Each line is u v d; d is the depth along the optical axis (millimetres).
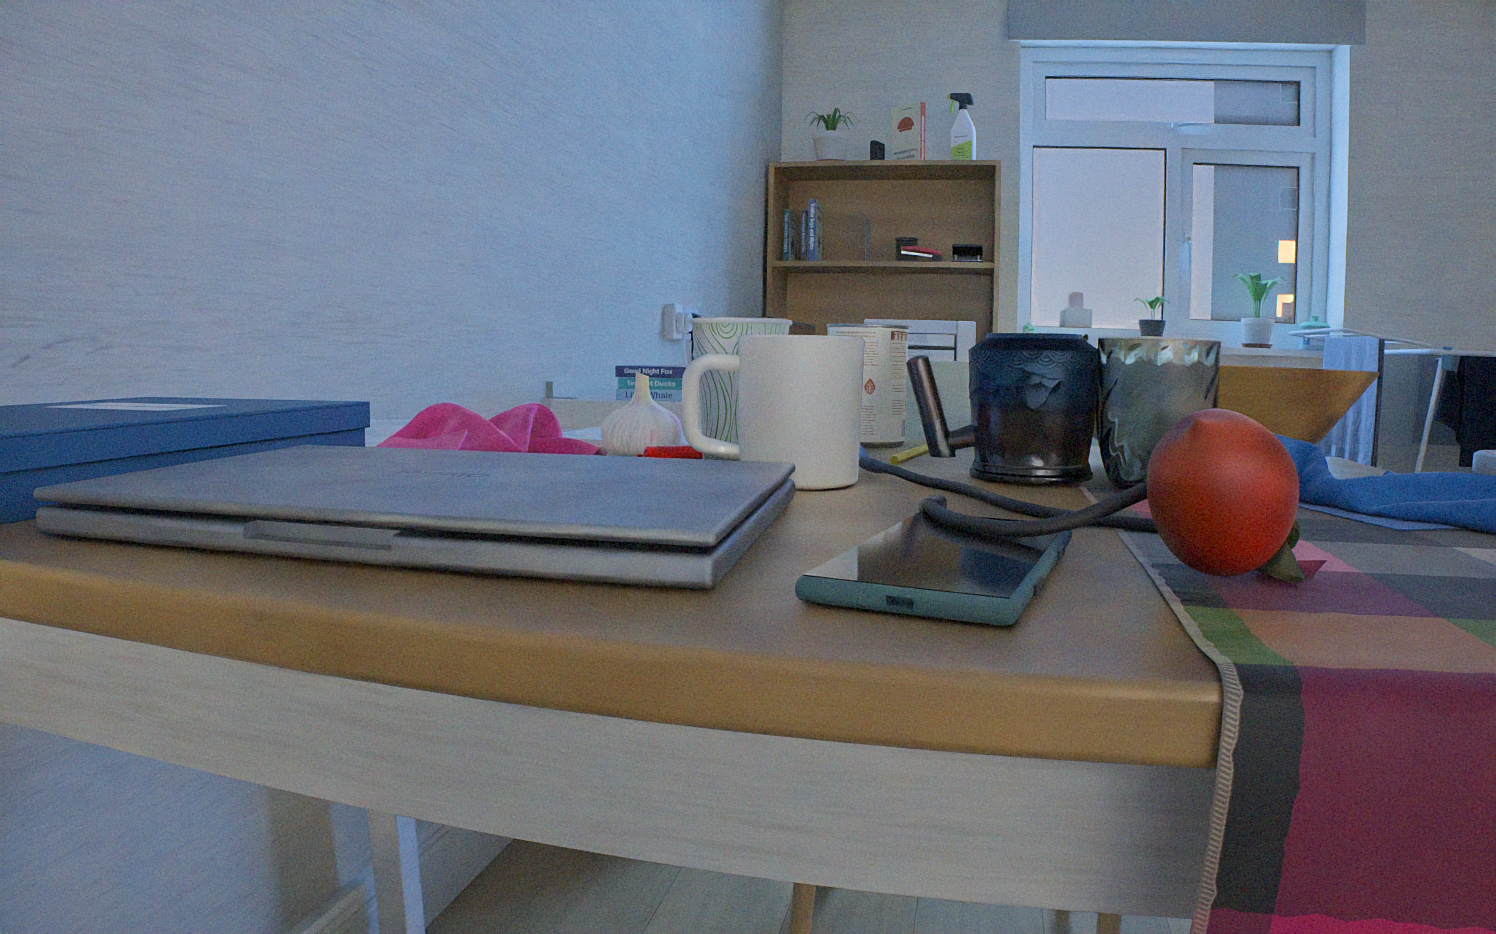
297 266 1030
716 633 290
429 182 1287
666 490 425
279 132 978
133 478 428
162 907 843
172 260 846
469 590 335
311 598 315
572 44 1715
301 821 1061
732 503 391
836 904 1405
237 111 912
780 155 3621
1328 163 3308
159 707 381
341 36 1065
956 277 3496
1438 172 3056
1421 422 2817
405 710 348
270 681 363
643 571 336
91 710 393
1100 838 291
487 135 1435
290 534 373
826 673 265
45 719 403
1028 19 3323
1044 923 1337
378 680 302
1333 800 229
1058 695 250
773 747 314
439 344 1344
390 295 1216
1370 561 391
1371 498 513
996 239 3172
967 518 404
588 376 1893
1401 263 3123
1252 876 236
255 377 974
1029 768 294
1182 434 327
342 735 357
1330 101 3280
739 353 614
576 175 1778
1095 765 289
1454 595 328
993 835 299
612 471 489
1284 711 233
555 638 286
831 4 3520
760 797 317
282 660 311
